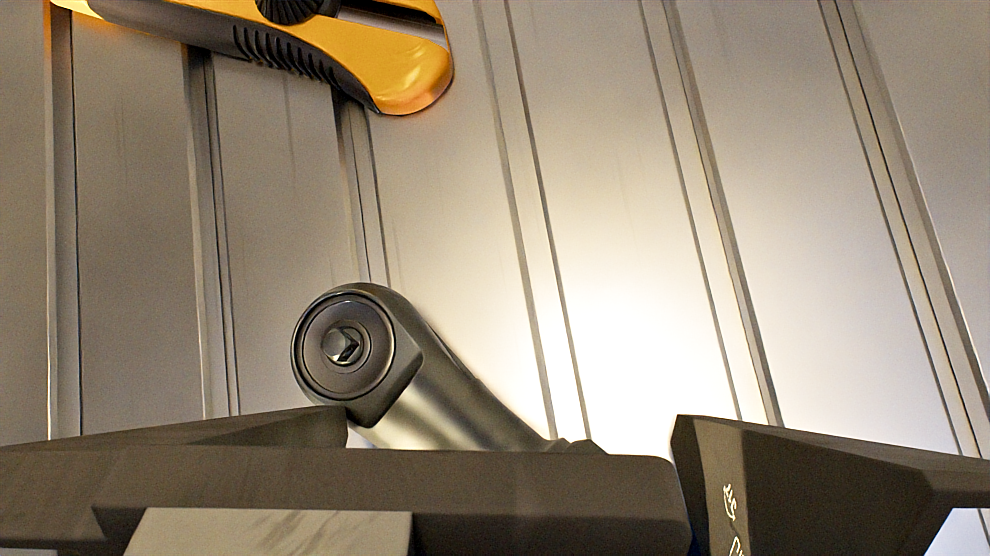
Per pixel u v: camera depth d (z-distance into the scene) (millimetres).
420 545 64
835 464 91
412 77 205
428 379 165
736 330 201
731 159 199
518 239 205
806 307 187
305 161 219
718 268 205
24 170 234
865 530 83
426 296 204
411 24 215
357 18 218
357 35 210
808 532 98
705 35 208
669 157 202
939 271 186
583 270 199
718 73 205
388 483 64
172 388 210
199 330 213
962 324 181
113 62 238
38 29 246
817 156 196
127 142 231
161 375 211
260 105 226
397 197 212
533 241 215
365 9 219
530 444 163
